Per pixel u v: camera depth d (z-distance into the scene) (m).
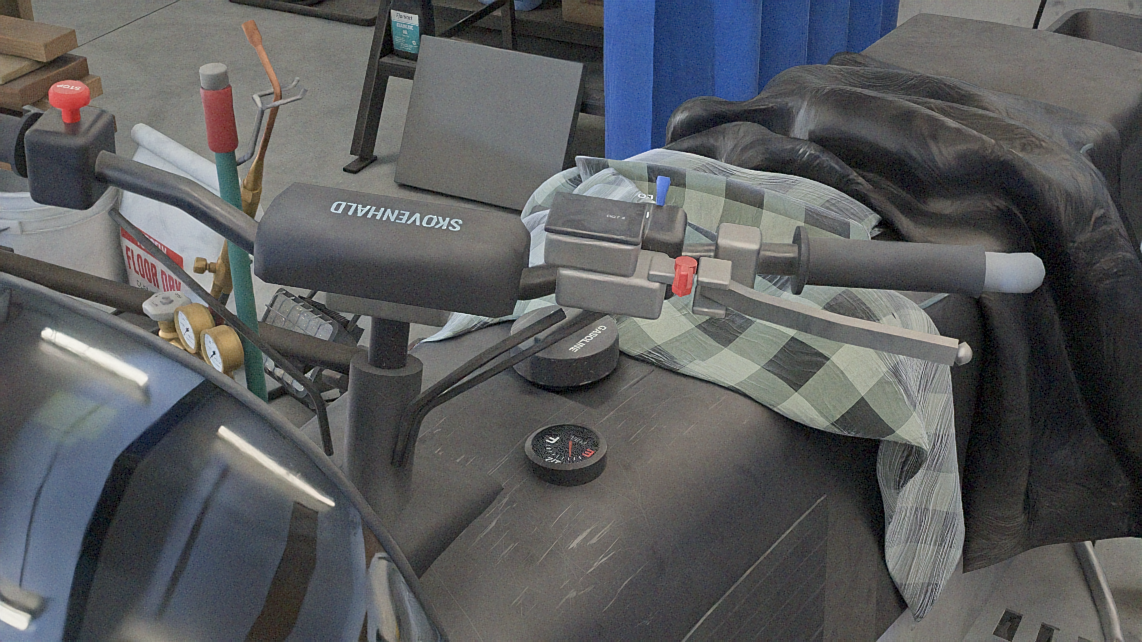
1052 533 1.759
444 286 1.049
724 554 1.233
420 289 1.053
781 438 1.317
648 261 1.047
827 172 1.607
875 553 1.502
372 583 1.008
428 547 1.128
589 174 1.544
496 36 4.795
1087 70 1.978
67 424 2.666
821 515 1.352
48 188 1.106
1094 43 2.052
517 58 3.752
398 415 1.112
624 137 3.105
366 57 4.665
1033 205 1.617
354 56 4.674
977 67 1.986
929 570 1.605
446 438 1.242
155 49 4.752
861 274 1.072
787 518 1.306
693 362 1.340
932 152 1.615
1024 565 1.928
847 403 1.320
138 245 3.179
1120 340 1.627
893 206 1.566
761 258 1.074
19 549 1.057
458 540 1.151
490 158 3.783
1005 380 1.550
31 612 1.004
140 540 1.003
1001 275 1.076
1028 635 1.841
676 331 1.366
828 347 1.337
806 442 1.341
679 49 3.125
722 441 1.271
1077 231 1.605
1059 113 1.852
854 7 3.774
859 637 1.519
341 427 1.272
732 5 3.051
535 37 4.781
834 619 1.450
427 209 1.085
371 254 1.047
